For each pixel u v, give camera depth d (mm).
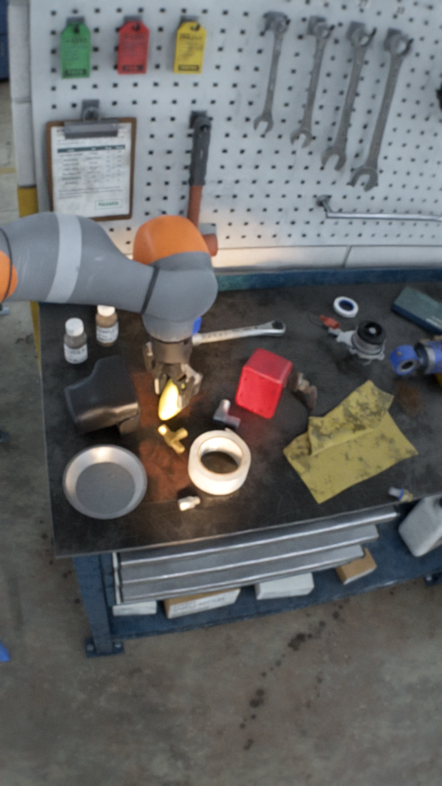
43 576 1812
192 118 1067
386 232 1415
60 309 1331
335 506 1090
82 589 1177
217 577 1221
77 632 1709
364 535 1209
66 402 1073
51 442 1106
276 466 1133
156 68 969
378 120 1098
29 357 2386
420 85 1088
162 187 1183
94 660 1658
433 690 1680
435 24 971
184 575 1119
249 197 1278
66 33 827
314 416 1221
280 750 1530
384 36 985
